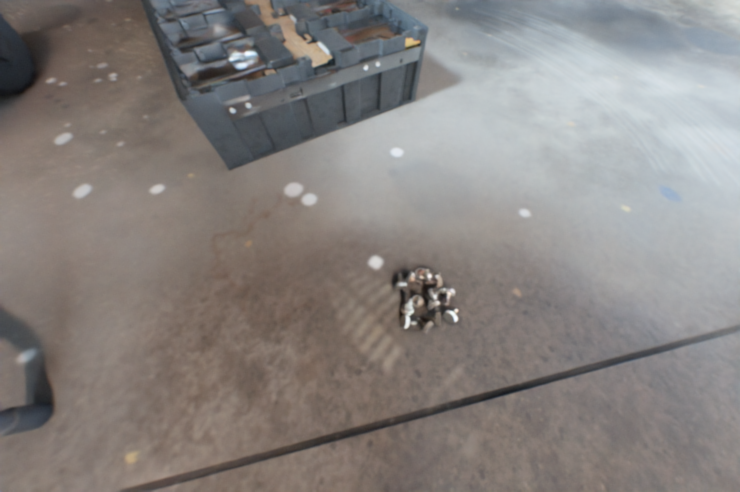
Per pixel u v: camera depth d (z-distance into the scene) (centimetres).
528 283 39.0
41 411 29.3
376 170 50.7
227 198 46.9
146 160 51.7
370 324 35.8
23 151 52.7
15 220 44.1
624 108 61.7
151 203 46.2
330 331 35.3
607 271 40.1
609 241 42.9
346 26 52.8
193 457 28.4
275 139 50.2
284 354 33.8
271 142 51.3
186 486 27.2
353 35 50.9
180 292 37.9
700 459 28.7
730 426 30.2
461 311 36.8
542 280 39.3
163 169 50.4
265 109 43.9
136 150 53.1
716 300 37.9
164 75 67.6
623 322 36.2
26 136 55.1
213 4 57.8
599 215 45.6
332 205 46.2
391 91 56.7
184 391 31.6
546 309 37.0
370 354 33.9
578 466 28.3
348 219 44.7
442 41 78.3
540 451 28.9
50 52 73.2
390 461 28.4
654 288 38.8
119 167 50.6
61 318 35.9
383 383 32.2
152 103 61.3
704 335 35.9
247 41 46.9
